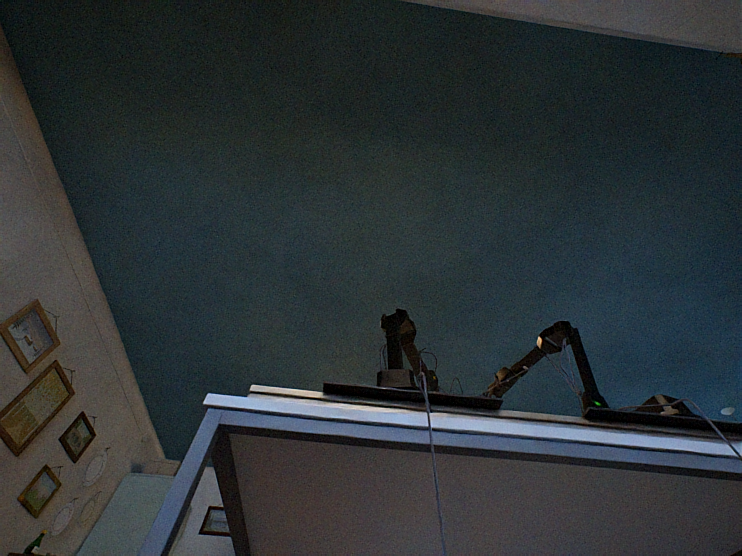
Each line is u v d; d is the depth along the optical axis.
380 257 2.221
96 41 1.615
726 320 2.440
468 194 1.979
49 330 2.059
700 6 1.361
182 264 2.287
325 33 1.576
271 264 2.270
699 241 2.106
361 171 1.922
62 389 2.220
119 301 2.476
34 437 2.052
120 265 2.304
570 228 2.078
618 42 1.568
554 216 2.039
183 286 2.387
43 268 1.989
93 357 2.468
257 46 1.610
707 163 1.852
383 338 2.606
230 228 2.133
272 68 1.657
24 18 1.576
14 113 1.732
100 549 2.566
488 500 0.841
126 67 1.670
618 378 2.796
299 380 2.894
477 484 0.799
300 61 1.639
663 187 1.928
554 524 0.906
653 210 2.003
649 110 1.717
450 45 1.590
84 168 1.948
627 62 1.609
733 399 2.905
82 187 2.010
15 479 1.985
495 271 2.259
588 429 0.730
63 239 2.098
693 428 0.769
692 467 0.685
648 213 2.014
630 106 1.709
